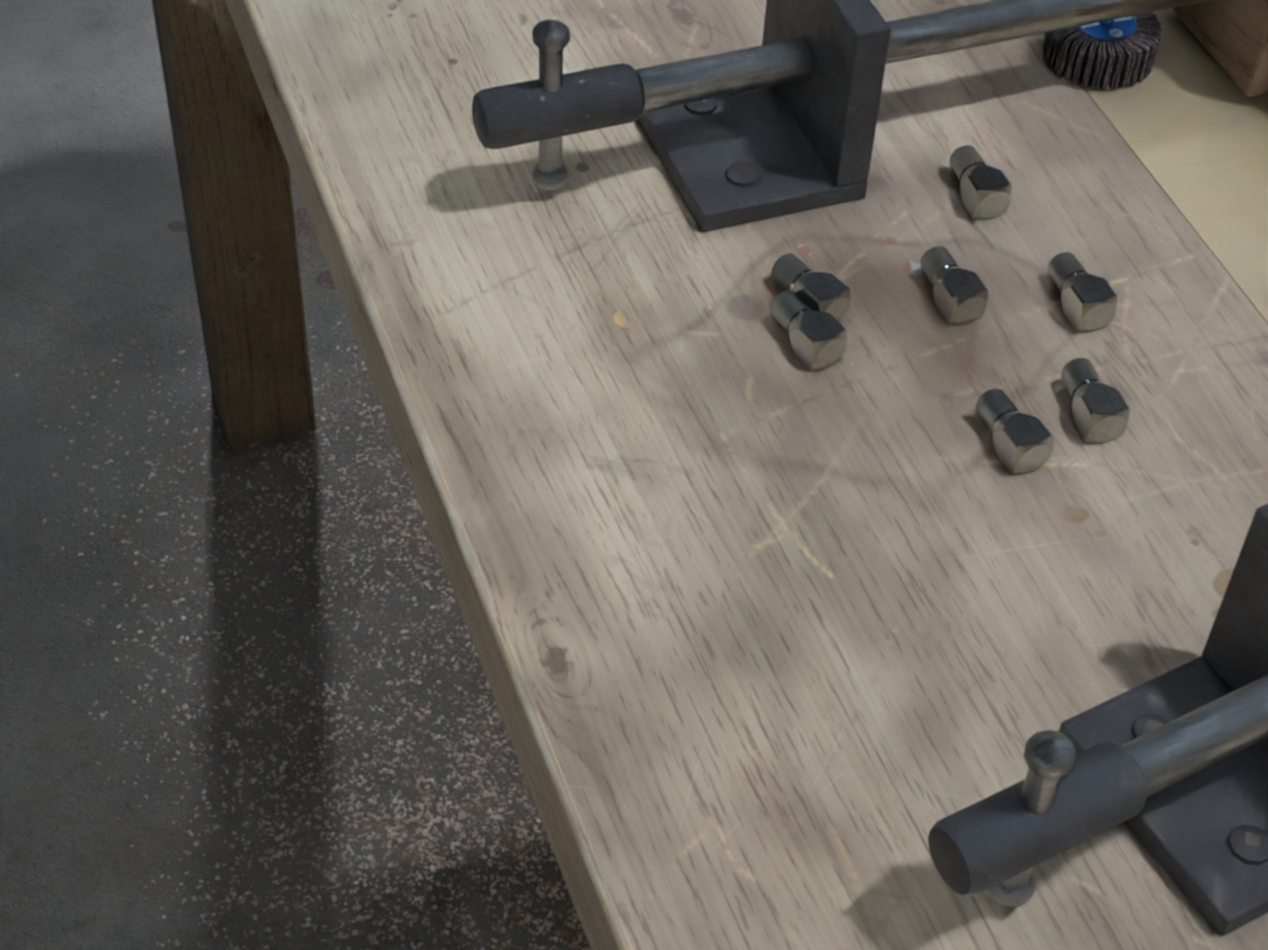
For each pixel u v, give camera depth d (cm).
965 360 68.7
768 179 73.1
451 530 63.7
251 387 166.4
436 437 65.6
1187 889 55.6
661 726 58.8
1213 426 67.2
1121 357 69.1
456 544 63.4
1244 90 77.6
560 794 57.3
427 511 67.0
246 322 161.5
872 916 55.1
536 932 142.7
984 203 72.6
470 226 72.1
